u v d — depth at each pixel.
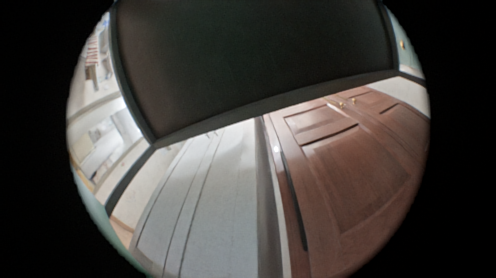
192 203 0.330
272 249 0.246
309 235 0.153
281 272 0.212
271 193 0.618
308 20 0.274
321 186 0.260
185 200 0.347
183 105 0.463
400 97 0.478
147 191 1.037
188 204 0.328
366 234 0.068
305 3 0.232
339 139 0.368
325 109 0.598
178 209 0.309
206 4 0.249
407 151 0.112
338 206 0.182
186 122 0.505
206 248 0.176
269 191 0.563
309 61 0.362
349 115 0.453
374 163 0.203
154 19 0.241
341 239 0.102
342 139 0.360
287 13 0.270
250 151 0.510
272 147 0.526
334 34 0.284
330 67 0.362
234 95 0.442
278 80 0.408
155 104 0.457
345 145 0.330
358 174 0.216
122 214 0.466
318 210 0.199
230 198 0.330
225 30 0.316
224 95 0.442
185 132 0.475
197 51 0.352
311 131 0.482
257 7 0.265
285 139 0.506
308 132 0.485
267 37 0.329
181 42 0.326
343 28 0.257
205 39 0.330
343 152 0.311
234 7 0.266
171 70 0.382
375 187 0.147
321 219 0.175
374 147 0.243
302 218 0.201
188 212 0.294
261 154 0.668
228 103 0.459
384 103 0.366
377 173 0.172
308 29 0.295
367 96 0.516
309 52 0.344
